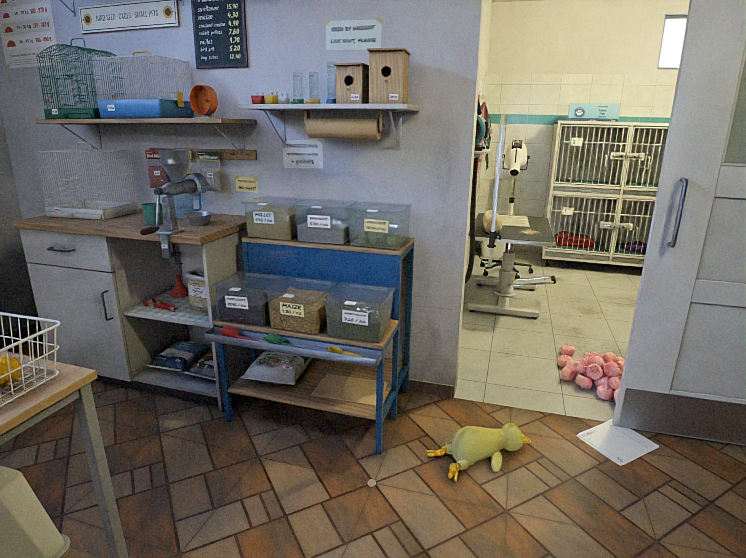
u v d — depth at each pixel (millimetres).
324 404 2015
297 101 2009
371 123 1935
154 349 2489
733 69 1647
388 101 1880
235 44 2179
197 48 2238
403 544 1543
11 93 2651
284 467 1892
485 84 4727
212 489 1765
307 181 2292
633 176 4781
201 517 1634
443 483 1819
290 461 1927
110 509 1165
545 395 2439
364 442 2055
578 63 4659
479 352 2906
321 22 2053
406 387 2431
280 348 1861
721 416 2012
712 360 1965
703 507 1696
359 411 1969
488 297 3863
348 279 2071
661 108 4559
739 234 1801
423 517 1655
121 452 1951
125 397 2353
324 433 2111
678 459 1956
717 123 1710
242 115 2287
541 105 4859
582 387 2473
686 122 1738
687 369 2006
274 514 1656
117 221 2245
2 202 2778
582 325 3330
